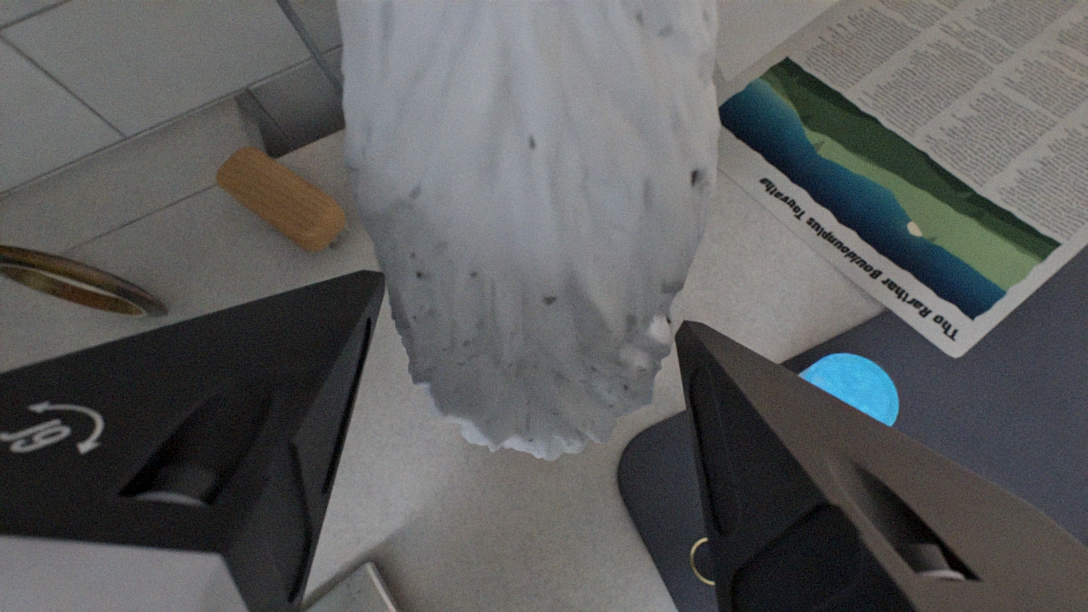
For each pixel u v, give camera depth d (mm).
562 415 76
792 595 65
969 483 70
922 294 296
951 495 66
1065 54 343
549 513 282
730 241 325
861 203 323
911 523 62
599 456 289
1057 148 321
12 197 410
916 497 65
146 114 406
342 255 355
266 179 342
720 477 86
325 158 387
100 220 391
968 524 62
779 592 68
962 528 61
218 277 361
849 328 298
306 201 332
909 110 342
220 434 55
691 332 102
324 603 267
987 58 349
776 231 324
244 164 349
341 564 285
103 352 60
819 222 322
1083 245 293
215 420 56
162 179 398
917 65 353
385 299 339
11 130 375
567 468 289
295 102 451
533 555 276
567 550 275
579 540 276
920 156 329
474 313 54
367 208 55
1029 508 67
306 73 432
